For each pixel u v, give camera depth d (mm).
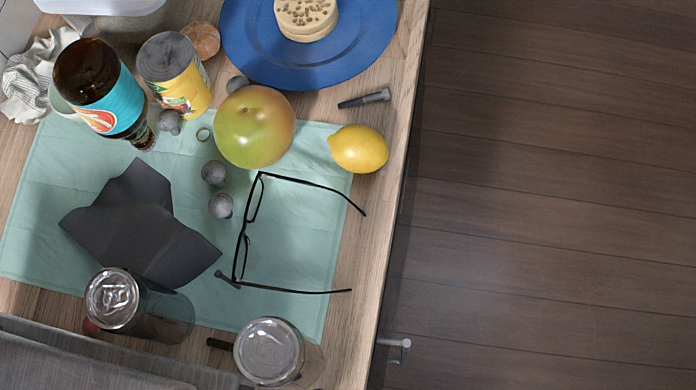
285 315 722
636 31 1855
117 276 577
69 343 615
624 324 1551
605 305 1574
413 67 823
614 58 1826
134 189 789
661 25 1857
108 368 522
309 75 811
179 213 776
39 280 759
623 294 1579
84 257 766
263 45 847
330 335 711
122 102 663
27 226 787
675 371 1492
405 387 1548
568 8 1900
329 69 812
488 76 1833
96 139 824
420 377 1554
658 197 1662
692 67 1797
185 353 715
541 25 1884
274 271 741
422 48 869
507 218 1679
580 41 1854
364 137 730
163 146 811
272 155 732
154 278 712
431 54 1873
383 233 748
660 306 1557
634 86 1788
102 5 740
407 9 856
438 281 1636
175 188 788
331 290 729
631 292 1578
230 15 855
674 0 1889
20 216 794
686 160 1693
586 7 1898
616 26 1866
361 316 716
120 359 606
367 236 748
